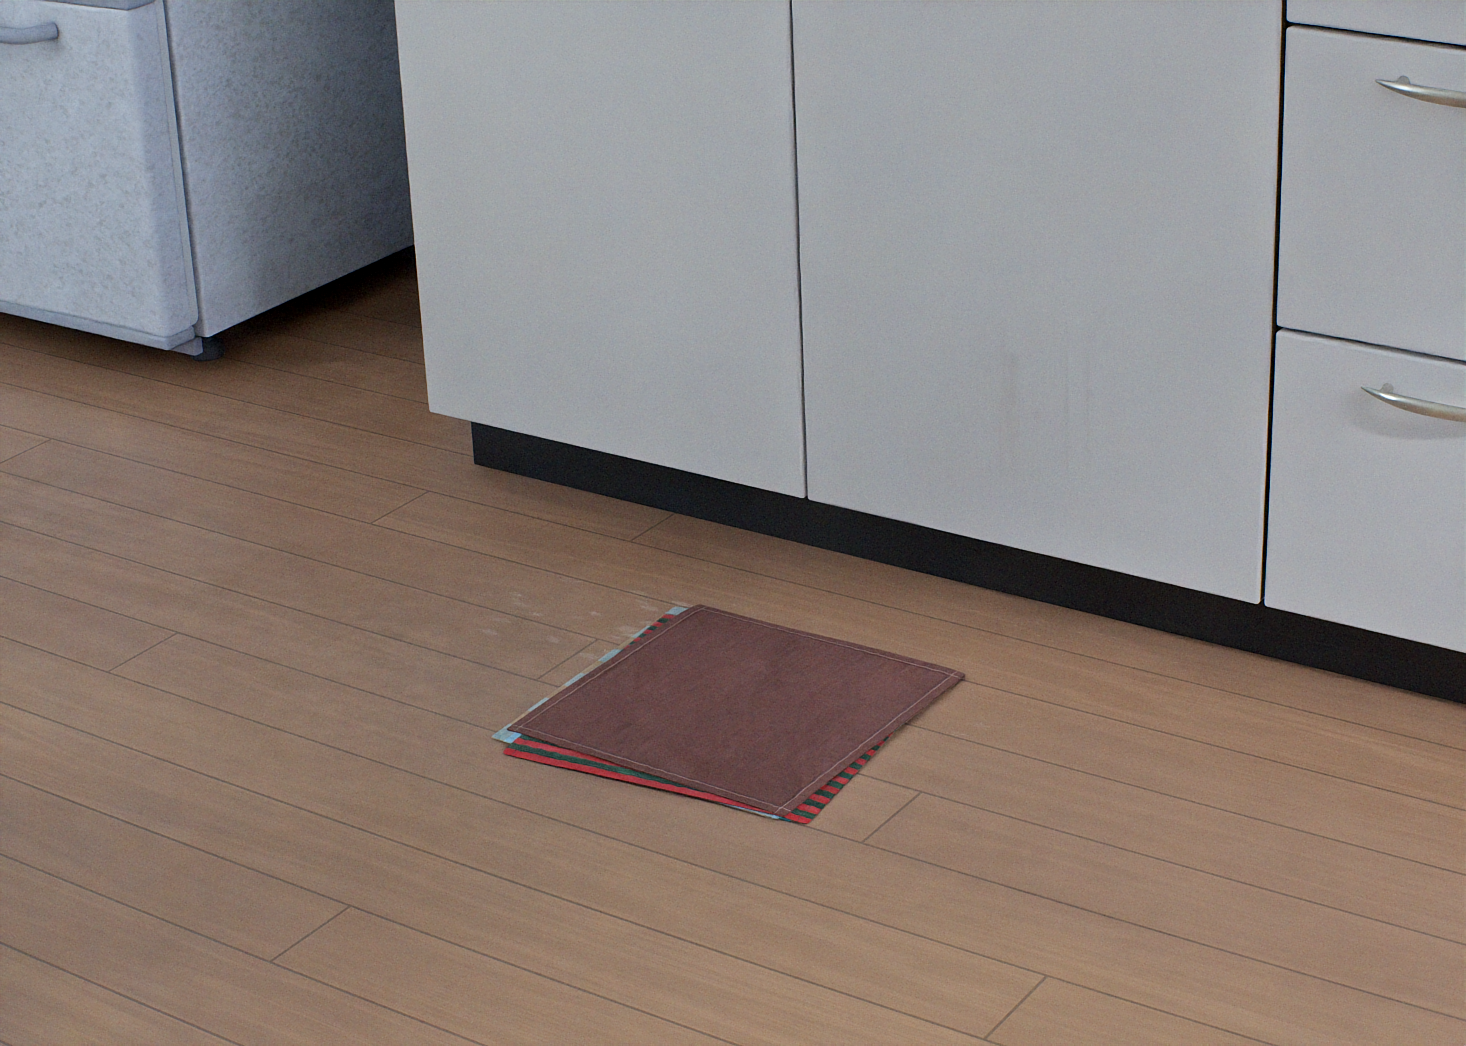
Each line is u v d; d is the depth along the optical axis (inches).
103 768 89.76
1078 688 92.46
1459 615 86.28
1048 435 92.62
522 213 102.05
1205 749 88.31
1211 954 77.52
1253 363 87.18
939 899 80.83
